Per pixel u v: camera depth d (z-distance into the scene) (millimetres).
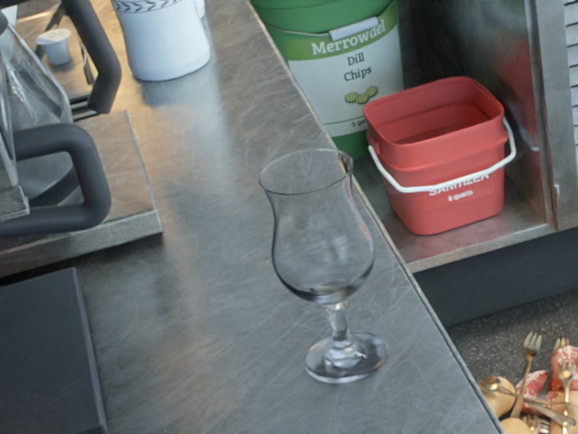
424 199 2321
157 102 1304
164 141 1232
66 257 1067
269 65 1329
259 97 1273
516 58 2229
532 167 2321
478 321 2535
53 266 1082
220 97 1288
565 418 2179
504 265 2490
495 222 2371
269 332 952
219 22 1444
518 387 2305
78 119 1264
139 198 1083
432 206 2333
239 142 1203
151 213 1064
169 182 1164
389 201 2481
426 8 2730
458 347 2480
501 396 2255
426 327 923
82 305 978
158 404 906
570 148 2246
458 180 2295
